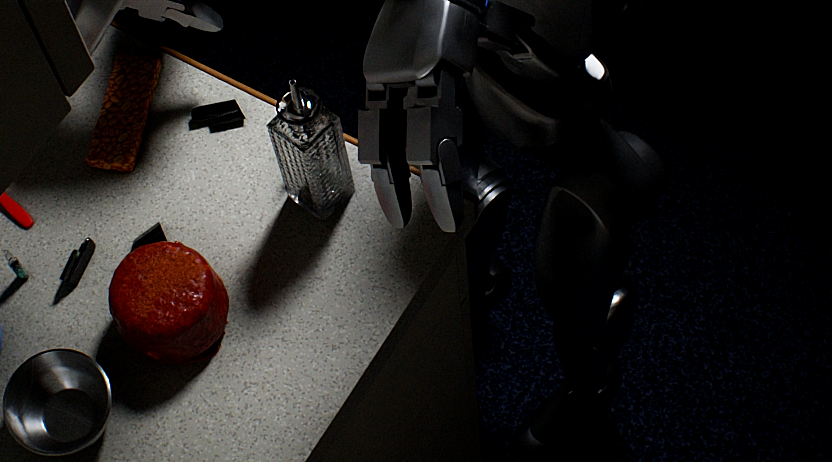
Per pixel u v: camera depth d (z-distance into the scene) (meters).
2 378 0.982
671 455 1.809
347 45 2.287
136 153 1.102
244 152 1.106
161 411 0.964
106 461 0.939
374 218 1.062
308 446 0.944
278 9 2.343
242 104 1.136
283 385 0.975
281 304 1.017
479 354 1.925
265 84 2.244
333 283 1.027
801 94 2.179
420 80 0.782
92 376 0.968
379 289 1.022
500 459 1.821
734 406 1.849
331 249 1.046
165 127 1.124
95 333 1.006
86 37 1.031
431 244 1.045
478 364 1.915
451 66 0.779
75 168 1.102
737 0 2.308
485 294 1.963
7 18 0.428
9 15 0.429
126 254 1.049
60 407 0.965
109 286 0.973
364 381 0.990
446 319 1.143
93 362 0.952
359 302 1.016
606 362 1.678
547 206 1.333
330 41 2.294
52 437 0.949
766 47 2.242
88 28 1.026
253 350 0.994
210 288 0.969
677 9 2.302
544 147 1.310
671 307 1.955
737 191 2.072
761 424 1.829
